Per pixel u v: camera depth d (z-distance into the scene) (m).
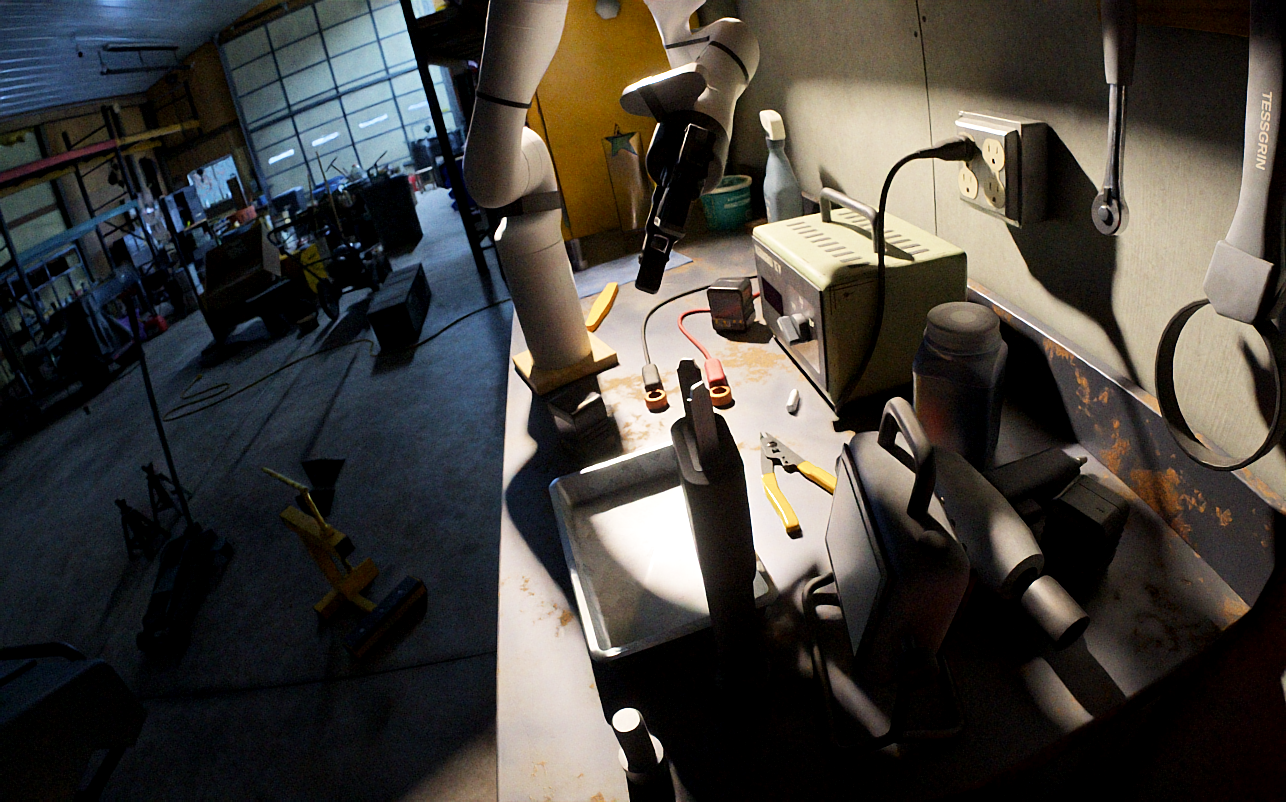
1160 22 0.288
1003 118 0.508
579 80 1.495
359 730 1.440
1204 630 0.321
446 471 2.458
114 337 5.523
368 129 11.120
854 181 0.953
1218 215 0.314
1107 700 0.316
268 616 1.888
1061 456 0.483
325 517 2.350
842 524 0.377
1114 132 0.344
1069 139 0.457
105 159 8.330
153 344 6.307
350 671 1.629
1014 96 0.511
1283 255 0.228
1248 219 0.240
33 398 5.286
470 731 1.401
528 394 0.882
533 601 0.540
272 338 4.832
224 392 3.989
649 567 0.544
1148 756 0.456
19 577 2.402
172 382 4.628
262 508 2.510
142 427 3.869
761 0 1.059
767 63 1.150
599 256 1.372
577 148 1.581
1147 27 0.316
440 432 2.745
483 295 4.301
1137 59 0.340
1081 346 0.524
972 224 0.665
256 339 4.962
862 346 0.634
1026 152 0.489
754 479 0.619
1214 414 0.361
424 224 7.441
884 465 0.349
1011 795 0.777
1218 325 0.341
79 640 1.890
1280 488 0.295
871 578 0.311
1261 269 0.237
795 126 1.123
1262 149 0.216
